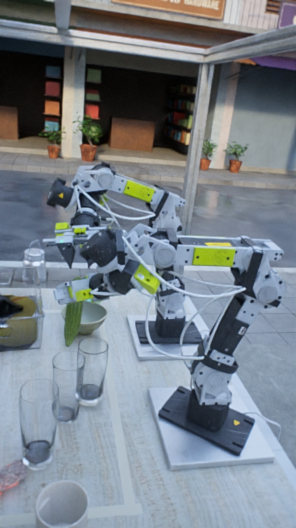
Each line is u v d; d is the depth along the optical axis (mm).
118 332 1354
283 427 2229
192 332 1348
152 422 990
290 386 2575
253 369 2705
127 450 903
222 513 785
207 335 944
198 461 872
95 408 1014
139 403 1047
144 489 816
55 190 1036
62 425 951
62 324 1364
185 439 926
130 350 1264
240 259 814
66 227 1041
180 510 782
